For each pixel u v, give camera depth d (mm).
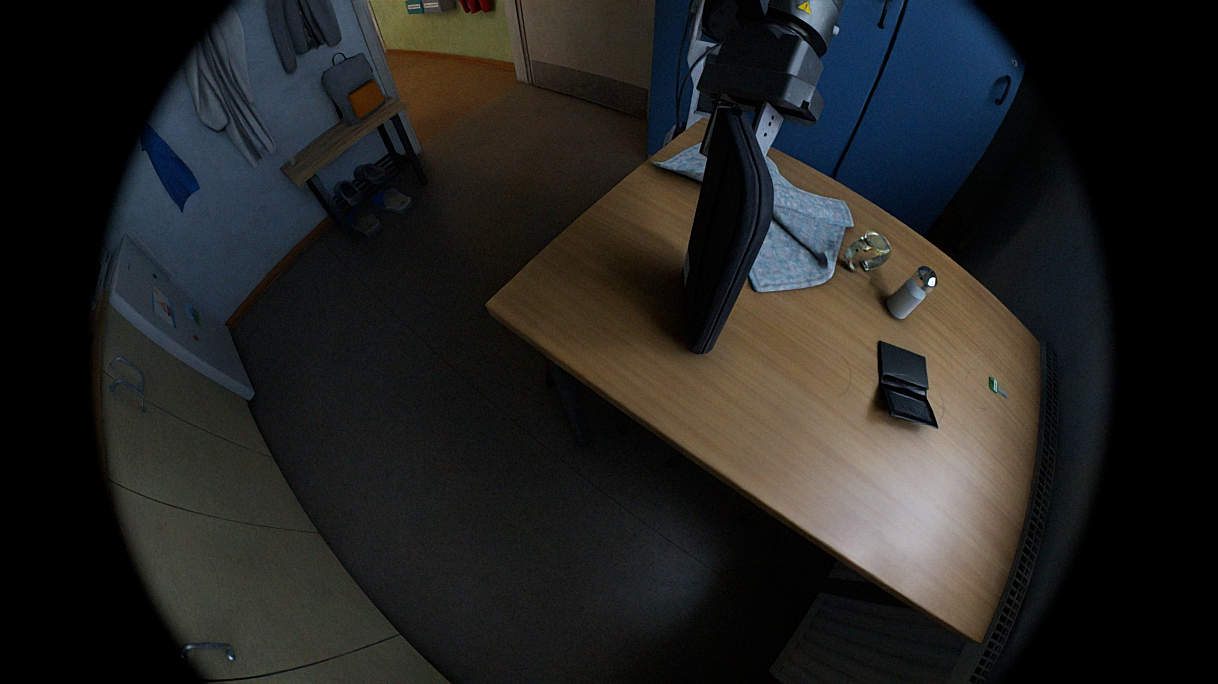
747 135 232
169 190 740
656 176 546
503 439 1135
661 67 1203
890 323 427
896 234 499
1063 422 359
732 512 1022
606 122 1857
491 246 1472
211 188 957
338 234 1574
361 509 1033
